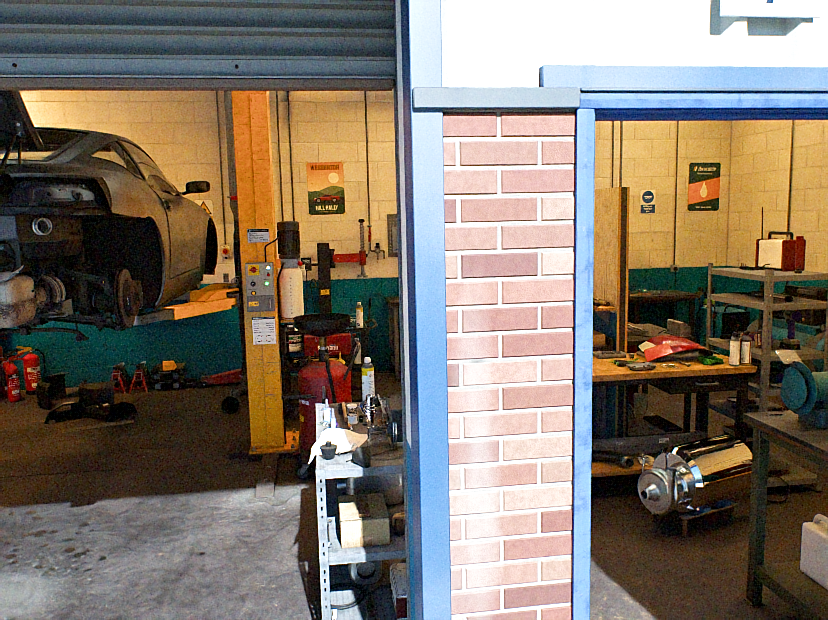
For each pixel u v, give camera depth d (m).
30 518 4.352
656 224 8.574
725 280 8.799
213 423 6.311
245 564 3.704
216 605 3.315
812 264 7.252
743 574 3.484
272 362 5.289
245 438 5.853
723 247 8.740
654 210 8.543
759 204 8.074
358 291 8.160
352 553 2.780
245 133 5.065
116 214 3.352
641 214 8.534
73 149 3.709
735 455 3.978
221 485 4.822
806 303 4.288
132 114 7.567
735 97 1.899
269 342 5.265
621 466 4.457
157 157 7.658
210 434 5.986
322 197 7.962
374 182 8.025
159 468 5.185
